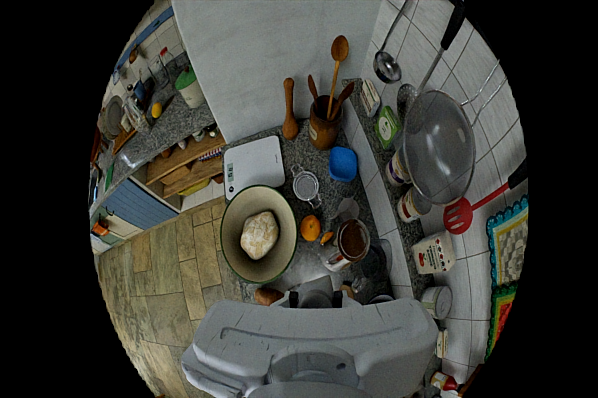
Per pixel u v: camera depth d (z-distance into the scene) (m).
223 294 1.304
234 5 0.261
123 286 1.101
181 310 1.206
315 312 0.141
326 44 0.447
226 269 1.364
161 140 0.654
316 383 0.057
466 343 0.233
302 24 0.371
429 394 0.289
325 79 0.572
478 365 0.142
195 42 0.289
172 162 0.903
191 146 0.937
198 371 0.076
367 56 0.496
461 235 0.292
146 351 0.933
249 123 0.633
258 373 0.079
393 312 0.125
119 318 0.915
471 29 0.114
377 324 0.116
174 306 1.204
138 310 1.080
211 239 1.418
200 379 0.069
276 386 0.057
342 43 0.418
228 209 0.507
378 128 0.494
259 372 0.080
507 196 0.147
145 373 0.776
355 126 0.592
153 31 0.458
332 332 0.116
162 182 1.095
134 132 0.646
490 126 0.165
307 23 0.372
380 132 0.491
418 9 0.221
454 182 0.299
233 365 0.081
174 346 1.076
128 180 0.668
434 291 0.349
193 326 1.182
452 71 0.218
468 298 0.259
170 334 1.106
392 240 0.506
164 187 1.100
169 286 1.250
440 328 0.329
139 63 0.545
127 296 1.082
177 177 1.095
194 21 0.240
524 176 0.080
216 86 0.438
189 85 0.578
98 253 0.950
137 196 0.833
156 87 0.767
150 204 0.995
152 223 1.229
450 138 0.284
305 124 0.697
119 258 1.188
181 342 1.107
